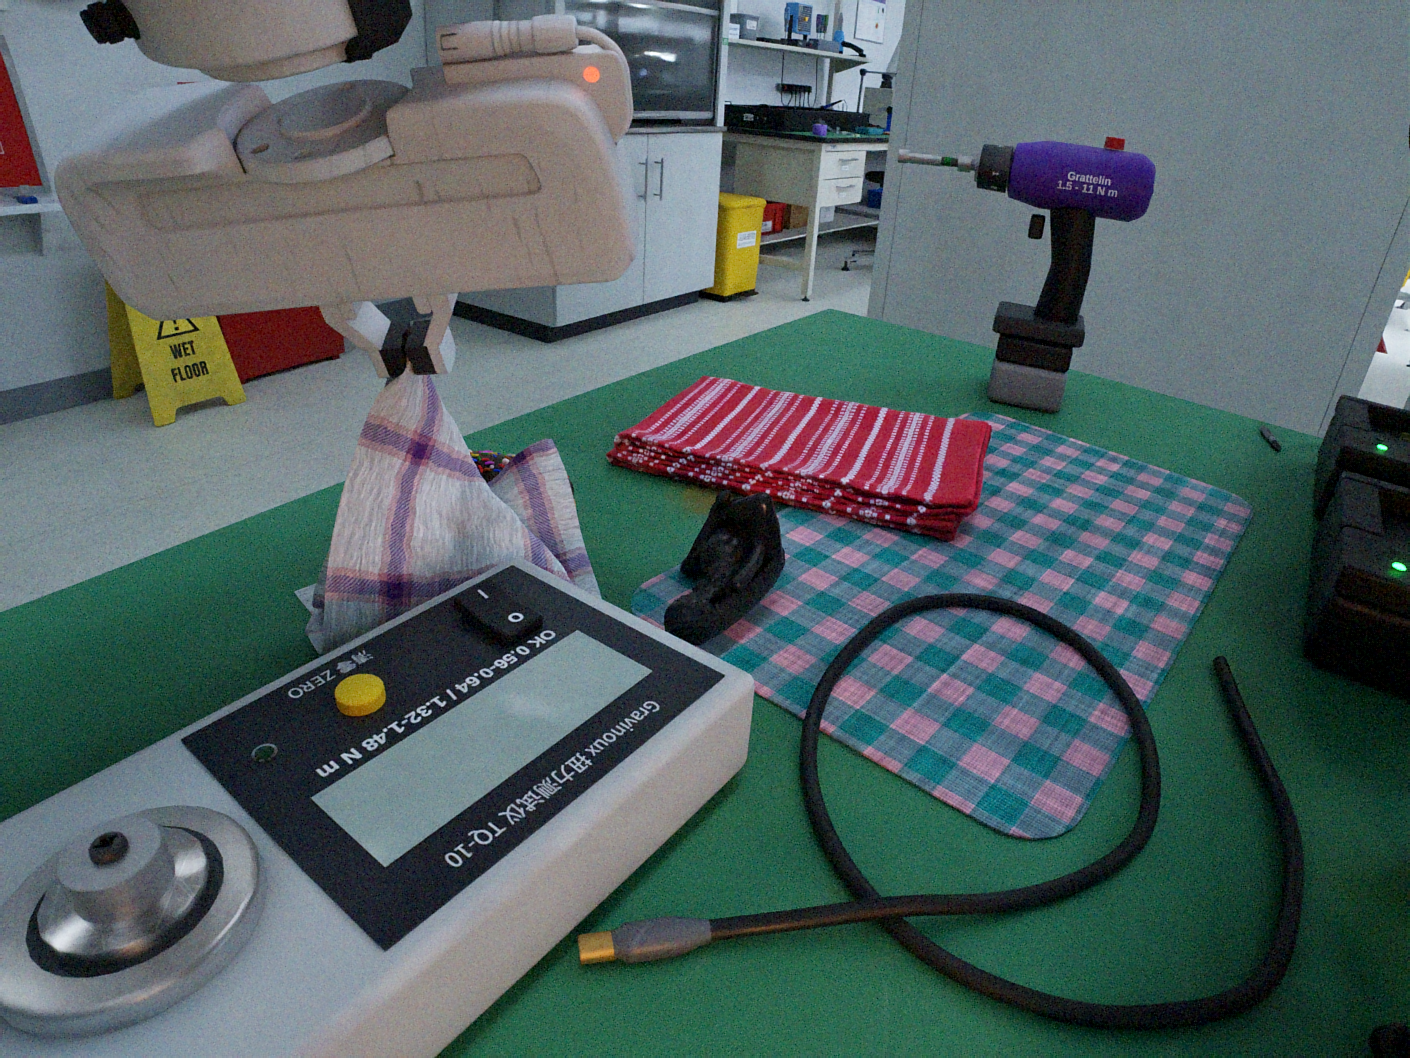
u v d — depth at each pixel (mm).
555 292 3085
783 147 3884
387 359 335
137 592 388
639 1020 226
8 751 291
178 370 2377
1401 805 312
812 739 325
